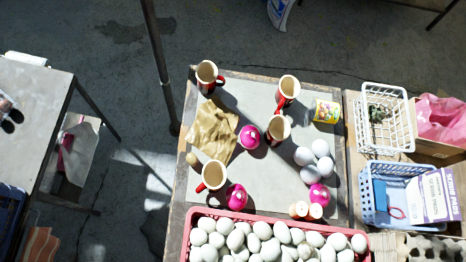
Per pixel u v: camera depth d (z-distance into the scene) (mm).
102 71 2064
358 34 2452
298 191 1020
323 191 963
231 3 2398
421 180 987
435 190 920
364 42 2431
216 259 764
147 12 963
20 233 1002
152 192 1834
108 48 2129
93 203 1771
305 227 837
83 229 1716
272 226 917
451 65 2469
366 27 2488
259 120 1091
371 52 2405
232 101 1104
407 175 1081
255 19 2373
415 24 2573
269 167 1036
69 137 1580
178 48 2198
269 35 2337
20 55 1265
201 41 2243
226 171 915
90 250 1684
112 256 1688
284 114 1112
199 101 1088
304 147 1022
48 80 1174
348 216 1017
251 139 1001
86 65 2064
